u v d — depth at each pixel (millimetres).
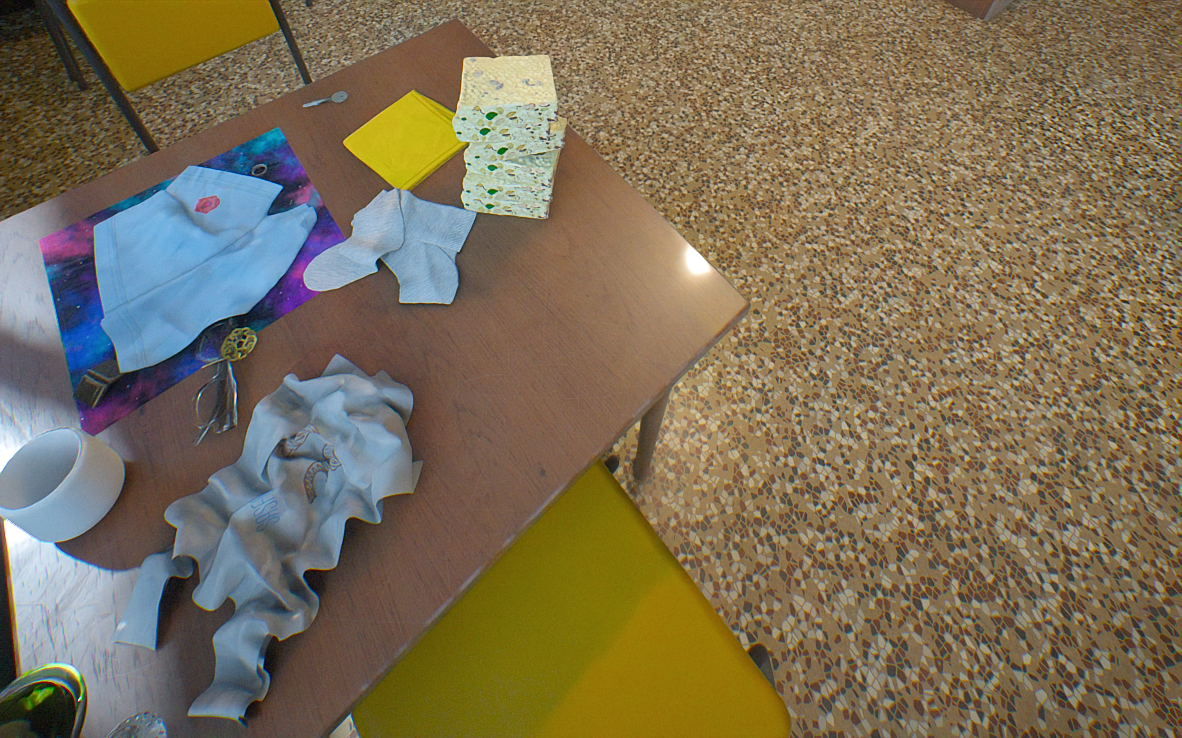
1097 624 1276
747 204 1919
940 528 1367
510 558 935
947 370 1592
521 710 833
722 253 1799
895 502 1395
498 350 862
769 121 2164
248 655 627
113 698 638
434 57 1278
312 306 903
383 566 703
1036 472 1447
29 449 700
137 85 1338
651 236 990
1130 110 2245
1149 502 1419
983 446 1478
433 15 2543
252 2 1420
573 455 776
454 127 895
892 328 1661
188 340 862
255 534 687
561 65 2345
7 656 1149
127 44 1296
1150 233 1893
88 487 694
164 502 744
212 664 652
